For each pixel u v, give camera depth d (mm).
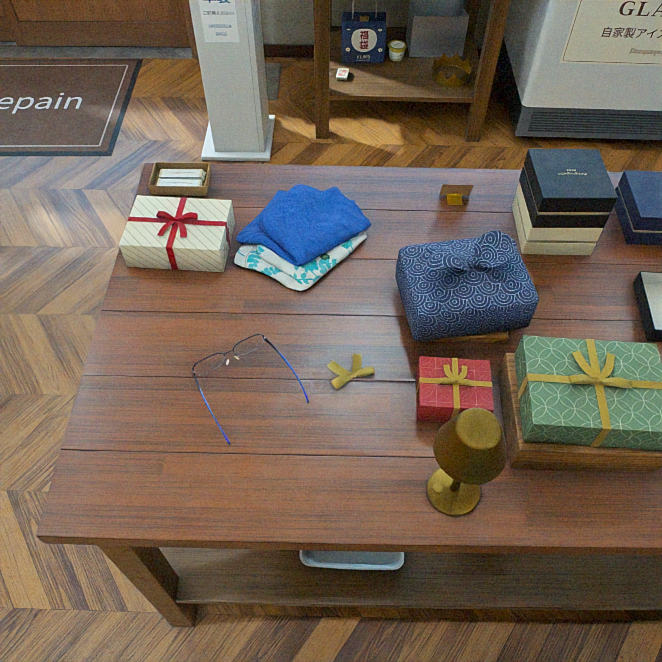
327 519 907
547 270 1190
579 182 1120
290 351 1076
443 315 1010
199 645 1497
